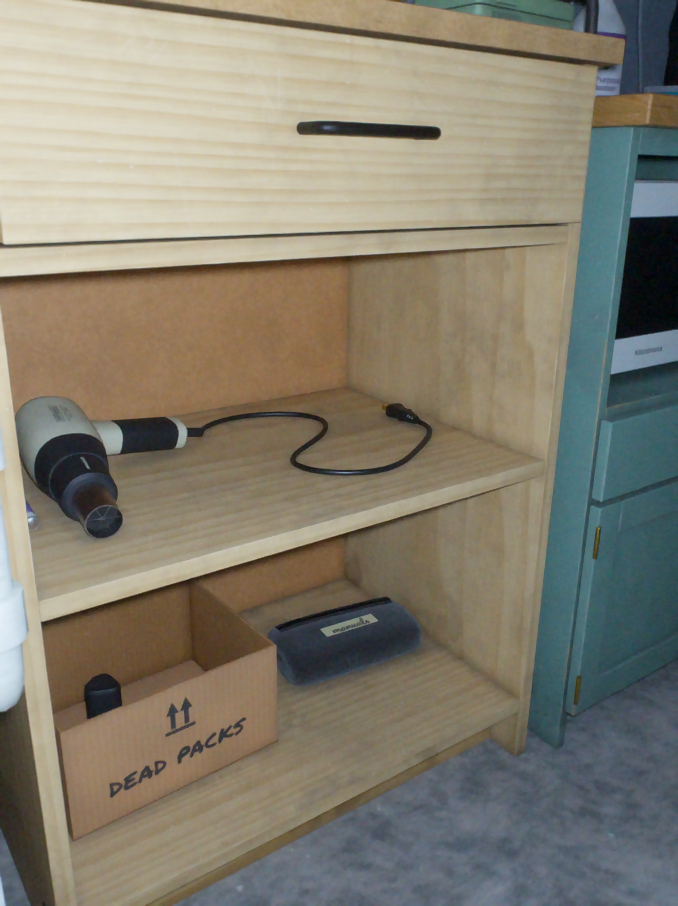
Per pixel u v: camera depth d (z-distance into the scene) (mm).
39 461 798
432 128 665
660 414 1008
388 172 695
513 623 1062
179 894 879
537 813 1012
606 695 1127
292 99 624
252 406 1167
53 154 534
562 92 789
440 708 1059
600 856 949
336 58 636
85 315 1009
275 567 1302
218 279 1102
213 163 601
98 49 532
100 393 1049
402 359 1154
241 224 628
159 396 1099
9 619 419
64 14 515
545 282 916
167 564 700
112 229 571
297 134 634
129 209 574
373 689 1096
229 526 776
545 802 1030
